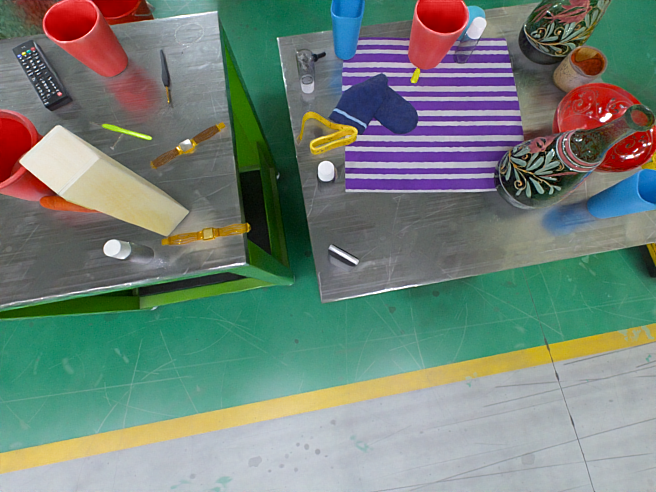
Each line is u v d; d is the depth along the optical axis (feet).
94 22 1.808
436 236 1.716
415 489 3.685
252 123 3.091
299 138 1.805
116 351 4.008
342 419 3.853
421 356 4.040
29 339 4.029
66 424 3.802
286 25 5.272
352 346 4.058
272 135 4.774
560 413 3.900
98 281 1.635
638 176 1.459
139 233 1.699
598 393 3.961
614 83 5.077
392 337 4.091
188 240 1.693
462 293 4.239
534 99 1.933
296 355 4.023
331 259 1.480
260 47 5.158
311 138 1.850
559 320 4.170
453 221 1.738
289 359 4.011
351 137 1.781
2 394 3.872
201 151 1.820
